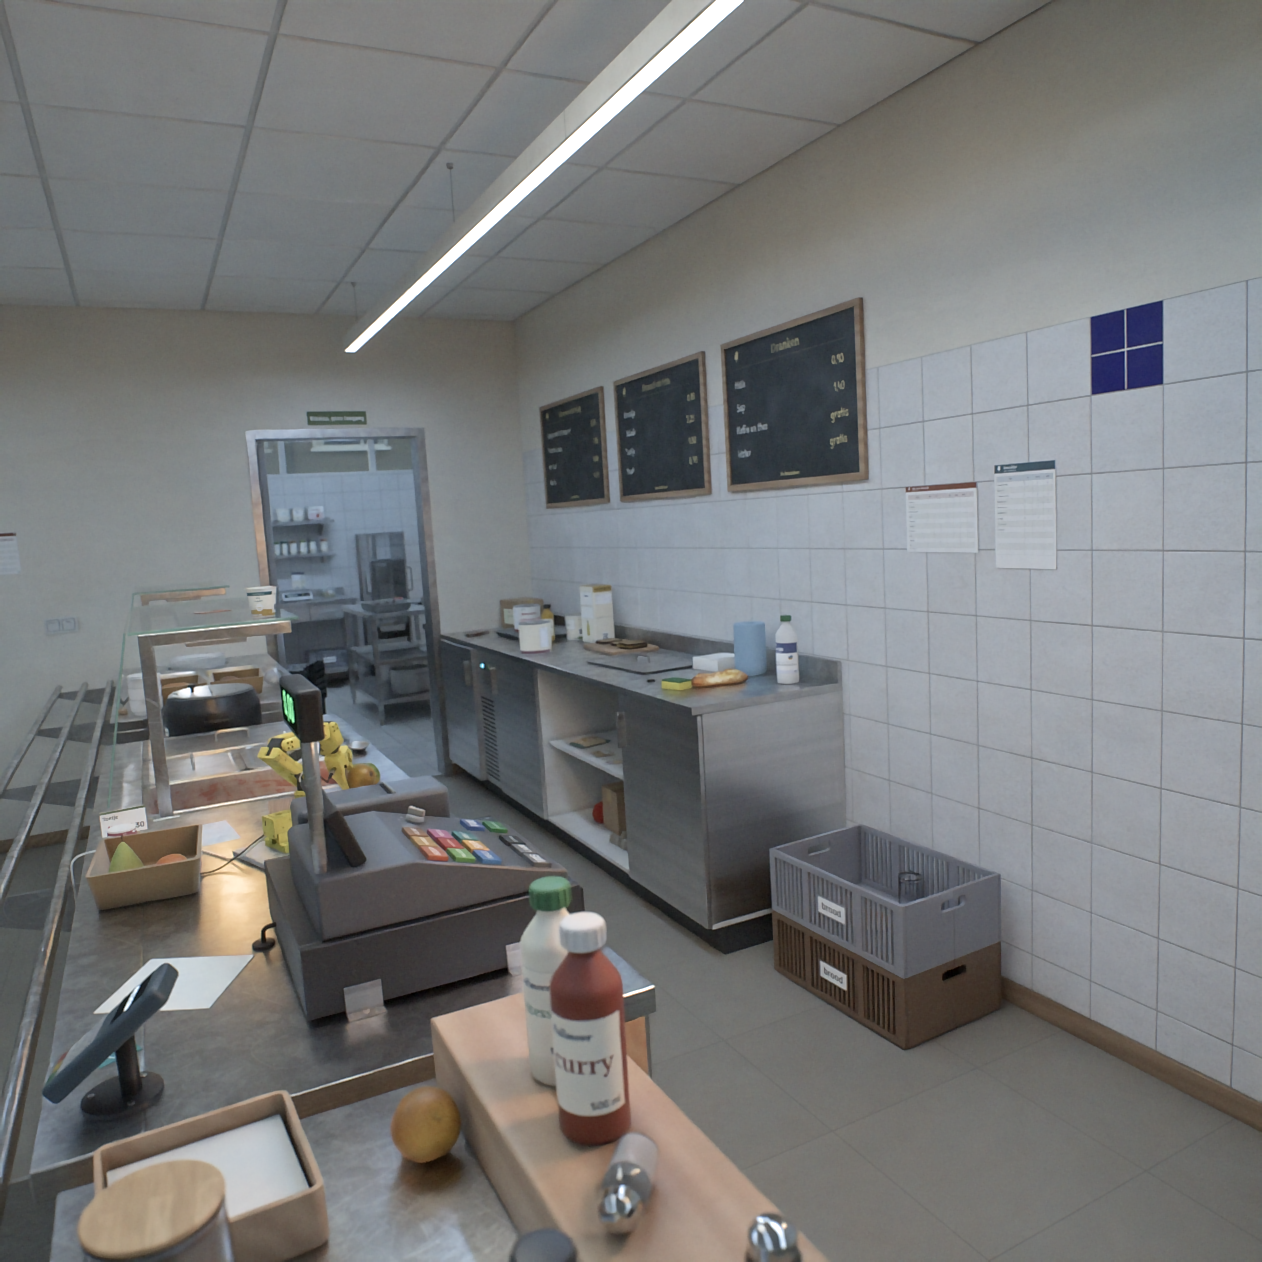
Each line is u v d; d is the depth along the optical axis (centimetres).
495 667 502.3
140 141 292.1
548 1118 89.1
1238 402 211.5
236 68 250.7
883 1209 207.1
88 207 345.8
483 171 337.9
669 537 448.4
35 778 495.5
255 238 396.5
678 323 421.1
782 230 349.4
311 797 126.5
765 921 340.4
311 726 122.8
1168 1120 229.7
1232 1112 228.7
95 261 412.1
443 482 582.8
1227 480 215.6
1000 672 281.0
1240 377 210.4
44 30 224.4
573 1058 83.7
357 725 770.3
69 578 495.7
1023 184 255.4
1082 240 241.6
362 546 1001.7
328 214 372.8
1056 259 249.0
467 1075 97.0
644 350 450.8
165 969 111.7
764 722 332.1
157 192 336.2
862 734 339.8
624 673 395.0
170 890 172.2
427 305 537.5
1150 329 228.1
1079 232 242.1
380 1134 101.5
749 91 285.1
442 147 315.9
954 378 284.5
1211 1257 186.9
